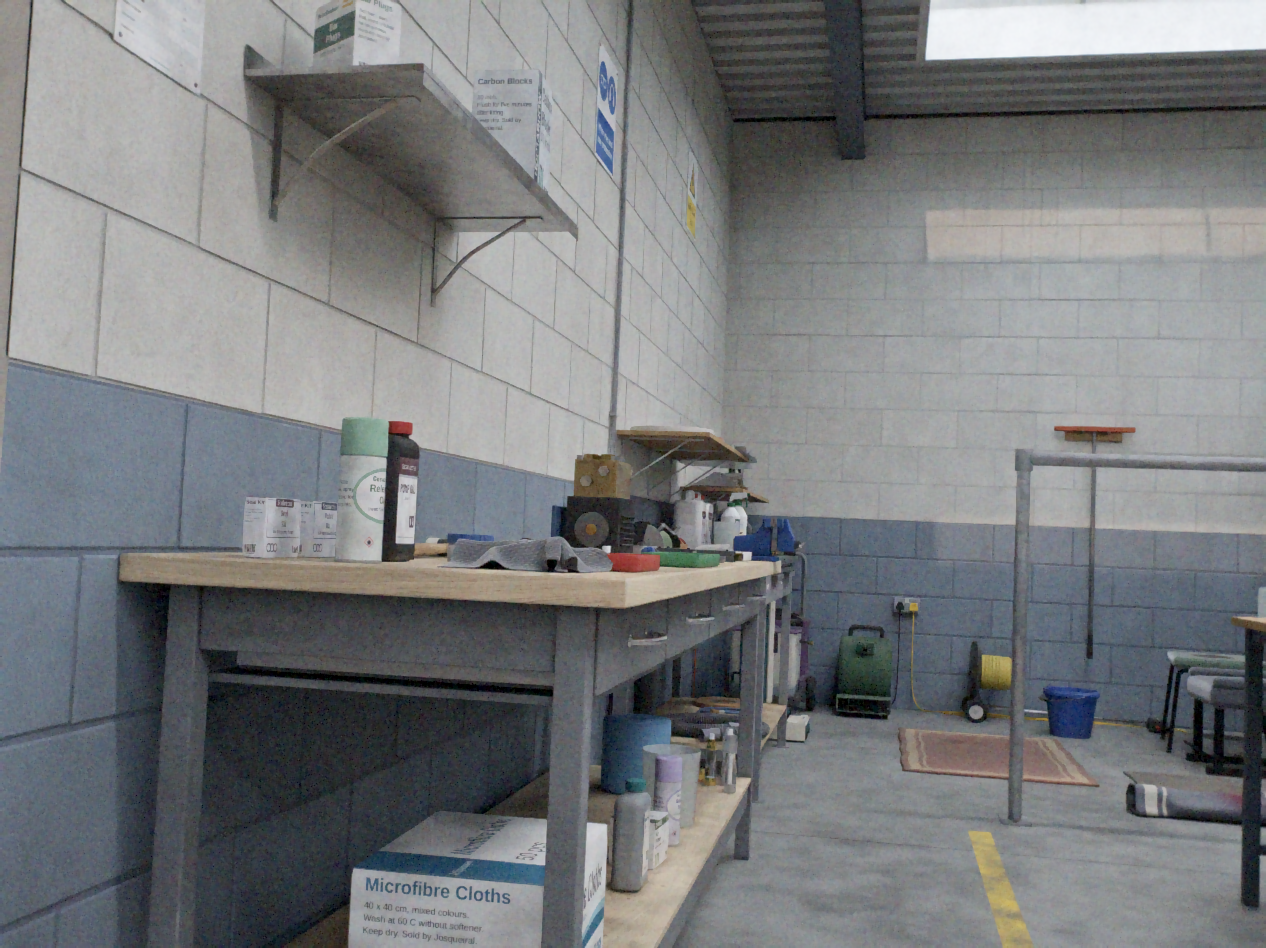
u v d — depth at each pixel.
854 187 7.774
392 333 2.617
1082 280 7.471
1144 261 7.408
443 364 2.912
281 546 1.774
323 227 2.277
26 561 1.515
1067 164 7.529
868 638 7.311
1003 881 3.660
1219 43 6.494
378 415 2.550
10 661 1.493
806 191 7.836
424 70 1.923
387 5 2.058
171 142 1.791
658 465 5.712
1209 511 7.253
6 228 1.484
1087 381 7.431
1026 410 7.490
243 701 2.044
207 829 1.947
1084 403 7.428
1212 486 7.259
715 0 6.224
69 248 1.577
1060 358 7.470
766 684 6.162
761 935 3.058
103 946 1.694
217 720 1.966
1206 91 7.082
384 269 2.556
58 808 1.590
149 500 1.765
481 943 1.749
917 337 7.643
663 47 5.502
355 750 2.490
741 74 7.197
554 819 1.602
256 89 2.024
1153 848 4.166
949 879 3.658
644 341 5.289
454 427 3.000
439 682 1.757
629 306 4.966
